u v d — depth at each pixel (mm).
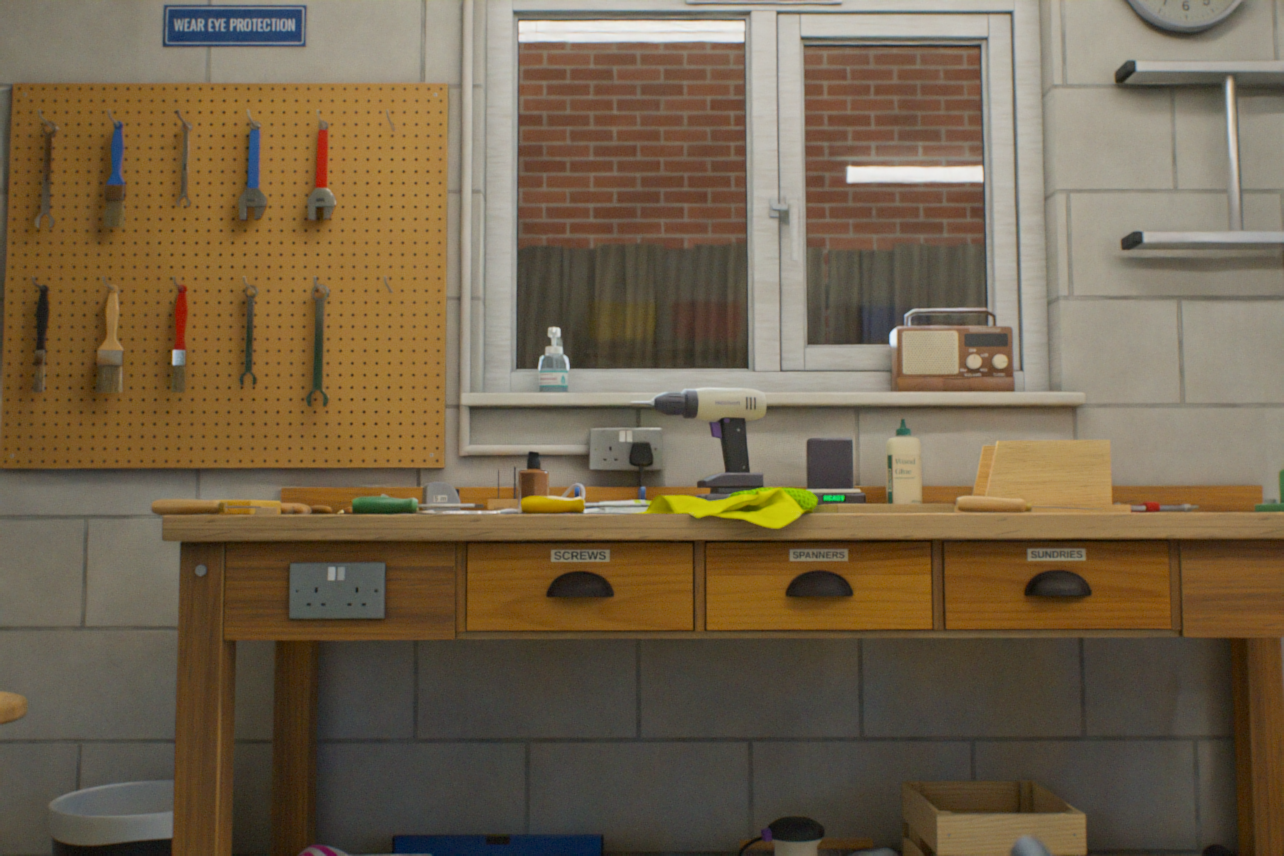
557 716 2482
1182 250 2563
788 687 2489
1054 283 2581
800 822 2156
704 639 2495
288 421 2502
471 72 2567
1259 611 1896
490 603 1889
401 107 2553
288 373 2509
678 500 1928
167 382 2506
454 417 2526
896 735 2483
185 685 1876
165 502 1922
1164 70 2503
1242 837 2425
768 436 2528
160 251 2527
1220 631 1894
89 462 2493
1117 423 2535
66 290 2519
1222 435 2534
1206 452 2531
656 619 1889
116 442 2496
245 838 2459
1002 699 2490
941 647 2497
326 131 2520
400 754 2474
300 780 2374
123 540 2503
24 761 2468
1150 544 1903
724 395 2304
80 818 2131
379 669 2486
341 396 2507
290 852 2363
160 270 2524
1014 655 2497
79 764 2468
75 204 2533
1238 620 1895
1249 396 2541
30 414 2499
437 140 2548
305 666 2390
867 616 1892
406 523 1862
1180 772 2482
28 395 2502
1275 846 2377
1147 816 2475
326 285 2524
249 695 2481
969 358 2515
